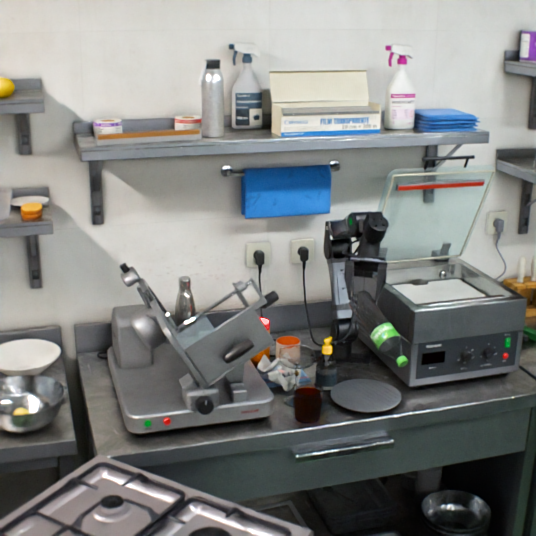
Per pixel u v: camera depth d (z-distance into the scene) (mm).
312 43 2623
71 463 2203
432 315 2377
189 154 2338
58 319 2673
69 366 2736
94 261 2647
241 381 2260
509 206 3033
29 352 2589
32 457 2151
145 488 1915
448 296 2619
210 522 1802
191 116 2542
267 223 2777
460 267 2775
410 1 2671
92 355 2687
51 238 2583
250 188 2627
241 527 1781
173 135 2342
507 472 2744
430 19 2711
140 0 2430
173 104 2559
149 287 2460
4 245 2546
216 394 2188
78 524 1731
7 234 2241
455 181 2538
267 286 2852
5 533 1724
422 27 2712
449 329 2410
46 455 2161
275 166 2721
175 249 2713
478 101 2859
